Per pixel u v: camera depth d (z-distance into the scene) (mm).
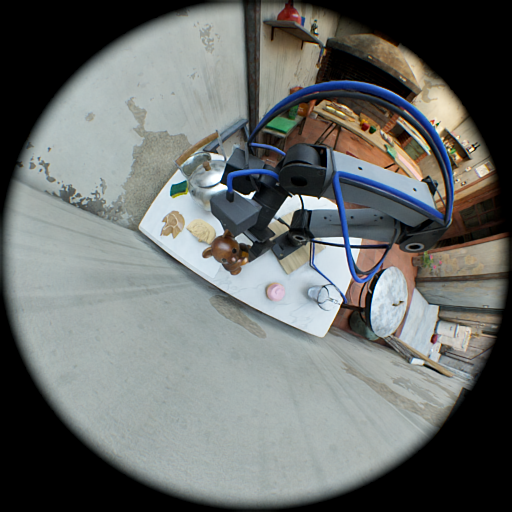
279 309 402
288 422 63
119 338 70
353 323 961
